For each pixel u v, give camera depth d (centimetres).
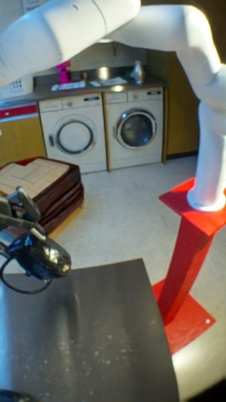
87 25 27.4
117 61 271.0
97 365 30.2
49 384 26.4
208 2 182.8
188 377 60.4
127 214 199.5
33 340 36.9
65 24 26.4
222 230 158.4
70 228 194.0
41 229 40.0
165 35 32.4
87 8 26.5
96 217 202.0
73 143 248.4
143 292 44.8
